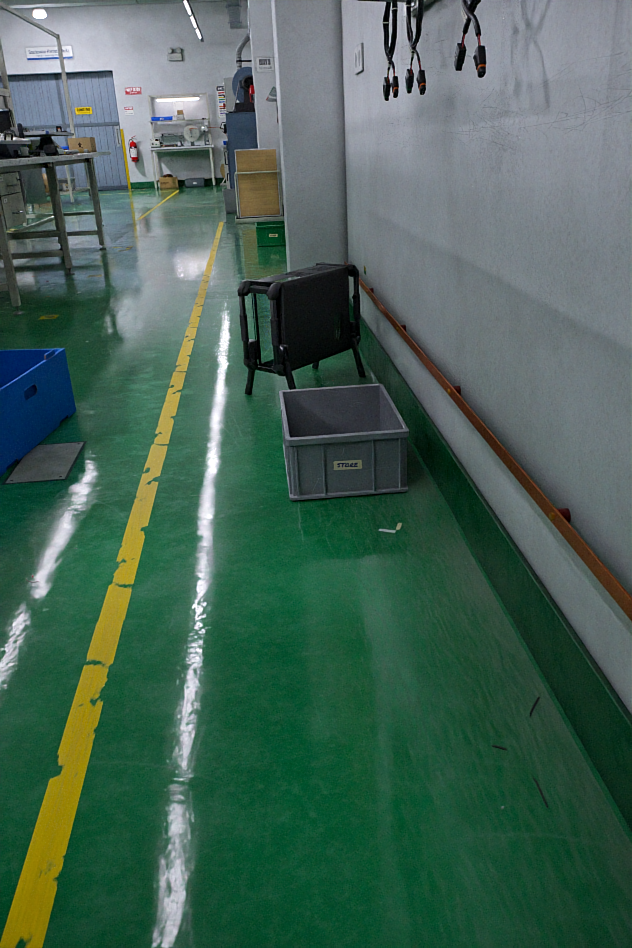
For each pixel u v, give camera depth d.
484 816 1.002
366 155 2.732
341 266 2.730
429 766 1.085
